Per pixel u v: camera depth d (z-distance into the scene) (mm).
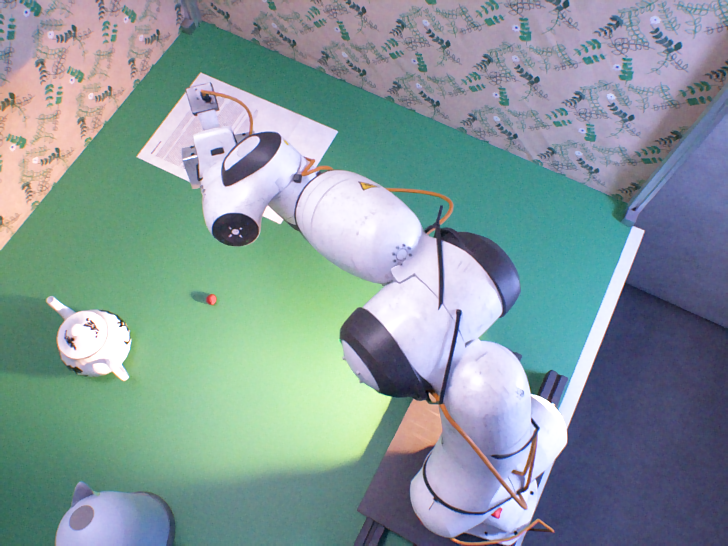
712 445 2061
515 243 1447
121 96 1595
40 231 1465
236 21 1642
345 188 701
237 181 907
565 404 1303
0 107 1267
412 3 1279
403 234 655
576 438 2073
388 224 649
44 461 1260
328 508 1223
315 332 1365
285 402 1305
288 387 1317
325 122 1583
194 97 964
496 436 677
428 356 640
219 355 1345
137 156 1546
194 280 1414
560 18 1131
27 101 1324
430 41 1348
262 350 1349
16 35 1226
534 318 1375
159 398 1309
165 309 1387
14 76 1265
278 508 1223
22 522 1215
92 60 1445
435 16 1279
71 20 1335
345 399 1307
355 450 1266
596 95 1246
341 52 1535
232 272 1422
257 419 1291
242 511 1221
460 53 1334
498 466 746
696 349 2190
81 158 1545
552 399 1264
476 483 784
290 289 1405
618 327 2224
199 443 1273
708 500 1994
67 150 1502
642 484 2014
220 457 1262
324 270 1422
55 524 1213
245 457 1262
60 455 1264
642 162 1344
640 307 2253
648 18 1043
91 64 1447
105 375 1329
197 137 974
